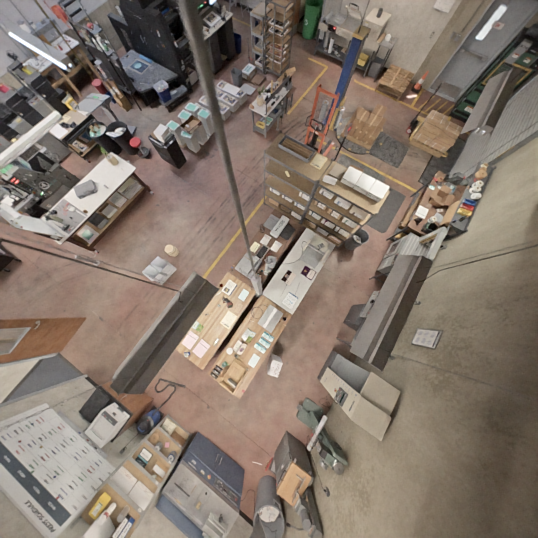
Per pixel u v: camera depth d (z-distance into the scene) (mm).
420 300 3611
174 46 5218
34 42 2305
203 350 3578
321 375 4102
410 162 5690
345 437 3272
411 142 5794
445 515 1700
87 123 5144
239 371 3487
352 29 5828
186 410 4147
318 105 6223
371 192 3283
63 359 4390
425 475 1993
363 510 2331
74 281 4829
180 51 5388
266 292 3863
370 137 5409
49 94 4761
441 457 1963
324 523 2686
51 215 4000
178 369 4342
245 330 3687
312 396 4211
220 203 5361
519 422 1634
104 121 6066
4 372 3789
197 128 5228
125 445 3494
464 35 5143
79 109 4672
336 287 4791
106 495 2428
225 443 4002
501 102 2324
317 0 6405
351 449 3016
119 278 4847
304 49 6853
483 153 4573
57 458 2756
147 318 4611
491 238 3002
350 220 3808
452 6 4891
